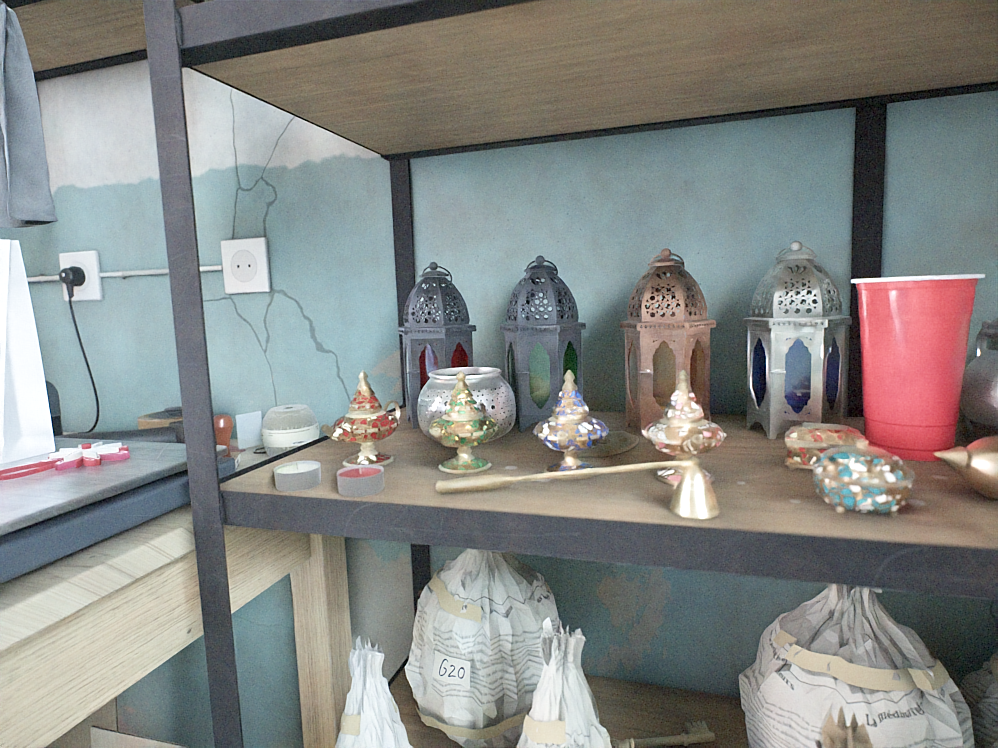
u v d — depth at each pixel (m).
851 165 0.675
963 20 0.460
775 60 0.526
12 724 0.475
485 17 0.426
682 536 0.382
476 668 0.639
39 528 0.489
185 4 0.780
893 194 0.666
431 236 0.836
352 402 0.562
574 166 0.766
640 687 0.803
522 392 0.672
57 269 1.053
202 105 0.924
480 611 0.659
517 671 0.646
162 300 0.991
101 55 0.925
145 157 0.968
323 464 0.575
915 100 0.650
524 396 0.672
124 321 1.021
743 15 0.438
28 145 0.712
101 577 0.506
